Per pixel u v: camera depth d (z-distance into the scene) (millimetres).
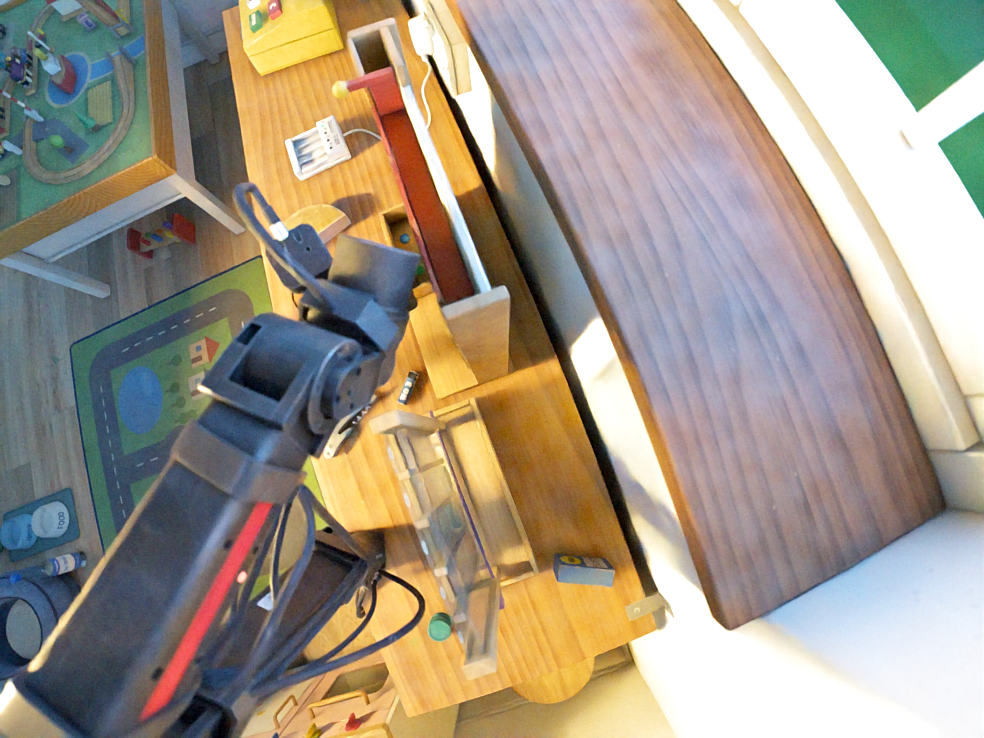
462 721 1066
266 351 196
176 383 1335
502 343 359
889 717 146
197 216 1446
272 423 183
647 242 290
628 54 320
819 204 292
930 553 227
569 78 315
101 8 948
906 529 255
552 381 555
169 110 1062
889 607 202
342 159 605
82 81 1023
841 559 252
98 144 980
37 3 1094
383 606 509
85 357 1354
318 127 589
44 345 1369
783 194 297
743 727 331
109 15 978
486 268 580
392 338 256
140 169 963
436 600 511
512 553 515
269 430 181
